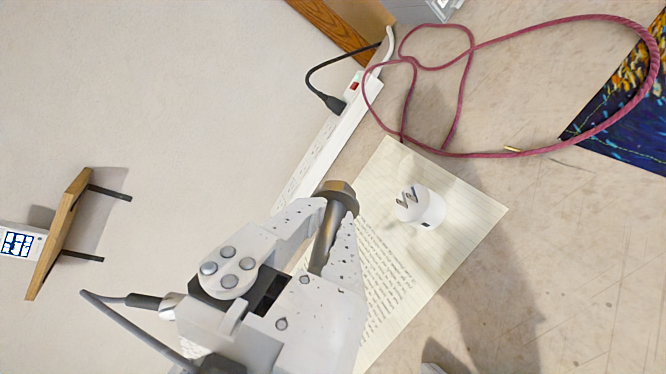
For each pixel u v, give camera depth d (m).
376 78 0.460
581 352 0.185
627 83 0.216
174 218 0.827
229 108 0.736
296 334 0.096
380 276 0.337
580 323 0.190
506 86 0.298
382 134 0.430
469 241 0.270
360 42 0.762
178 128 0.716
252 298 0.108
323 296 0.109
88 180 0.691
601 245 0.196
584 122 0.230
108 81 0.620
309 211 0.161
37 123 0.610
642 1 0.227
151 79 0.646
